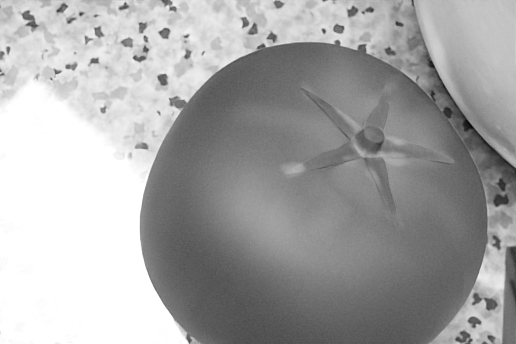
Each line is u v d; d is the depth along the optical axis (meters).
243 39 0.234
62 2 0.235
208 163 0.169
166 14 0.235
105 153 0.226
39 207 0.223
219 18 0.235
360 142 0.173
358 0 0.237
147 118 0.228
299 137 0.171
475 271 0.180
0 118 0.228
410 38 0.235
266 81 0.179
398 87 0.184
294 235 0.163
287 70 0.181
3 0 0.235
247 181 0.165
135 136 0.227
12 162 0.225
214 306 0.170
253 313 0.167
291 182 0.165
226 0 0.236
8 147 0.226
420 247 0.168
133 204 0.223
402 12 0.236
